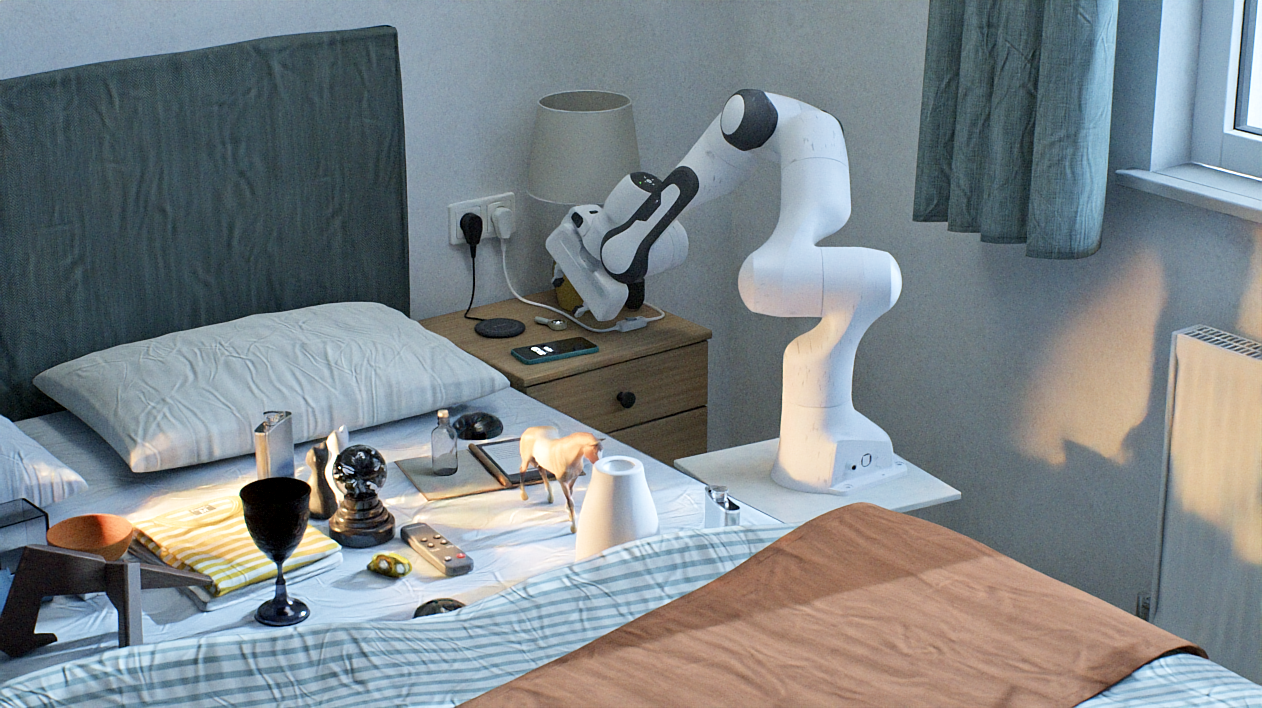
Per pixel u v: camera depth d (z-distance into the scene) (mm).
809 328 4591
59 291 3752
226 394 3520
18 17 3667
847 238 4440
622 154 4199
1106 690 2671
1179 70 3759
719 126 3827
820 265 3504
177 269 3872
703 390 4254
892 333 4389
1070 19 3596
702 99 4593
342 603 3057
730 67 4616
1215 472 3677
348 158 4024
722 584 2930
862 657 2740
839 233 4457
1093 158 3681
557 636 2815
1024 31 3681
